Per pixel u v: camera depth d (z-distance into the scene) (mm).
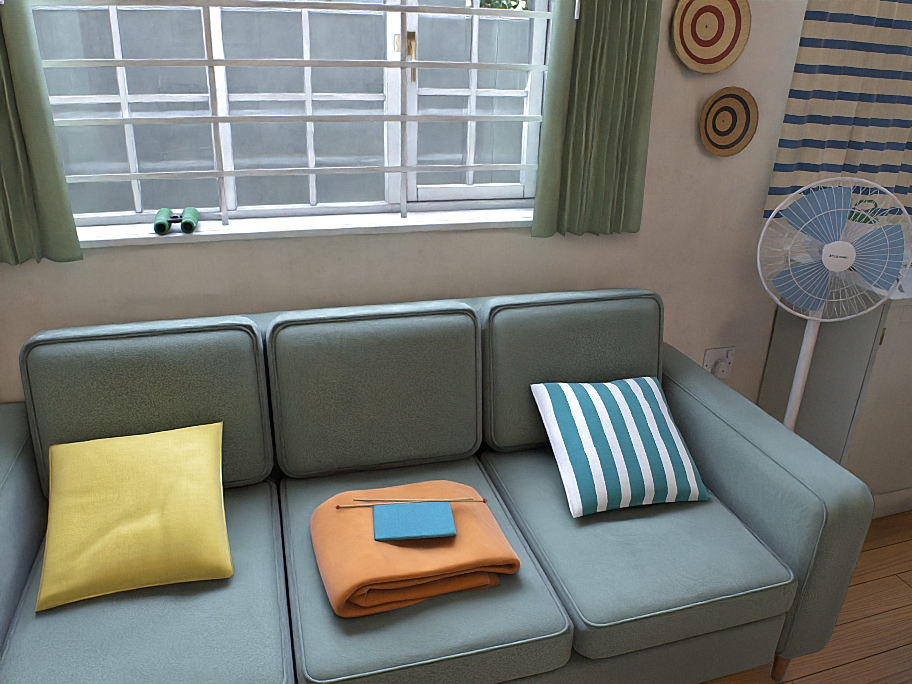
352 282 1848
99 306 1686
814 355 2140
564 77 1688
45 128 1429
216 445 1470
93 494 1332
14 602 1283
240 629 1214
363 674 1153
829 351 2078
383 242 1829
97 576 1245
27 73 1372
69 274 1637
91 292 1668
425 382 1640
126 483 1351
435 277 1909
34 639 1171
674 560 1410
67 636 1177
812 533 1392
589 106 1756
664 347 2041
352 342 1573
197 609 1249
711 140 1949
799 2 1890
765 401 2381
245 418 1549
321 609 1270
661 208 2023
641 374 1819
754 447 1559
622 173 1857
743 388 2393
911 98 2012
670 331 2207
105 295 1680
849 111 1969
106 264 1653
